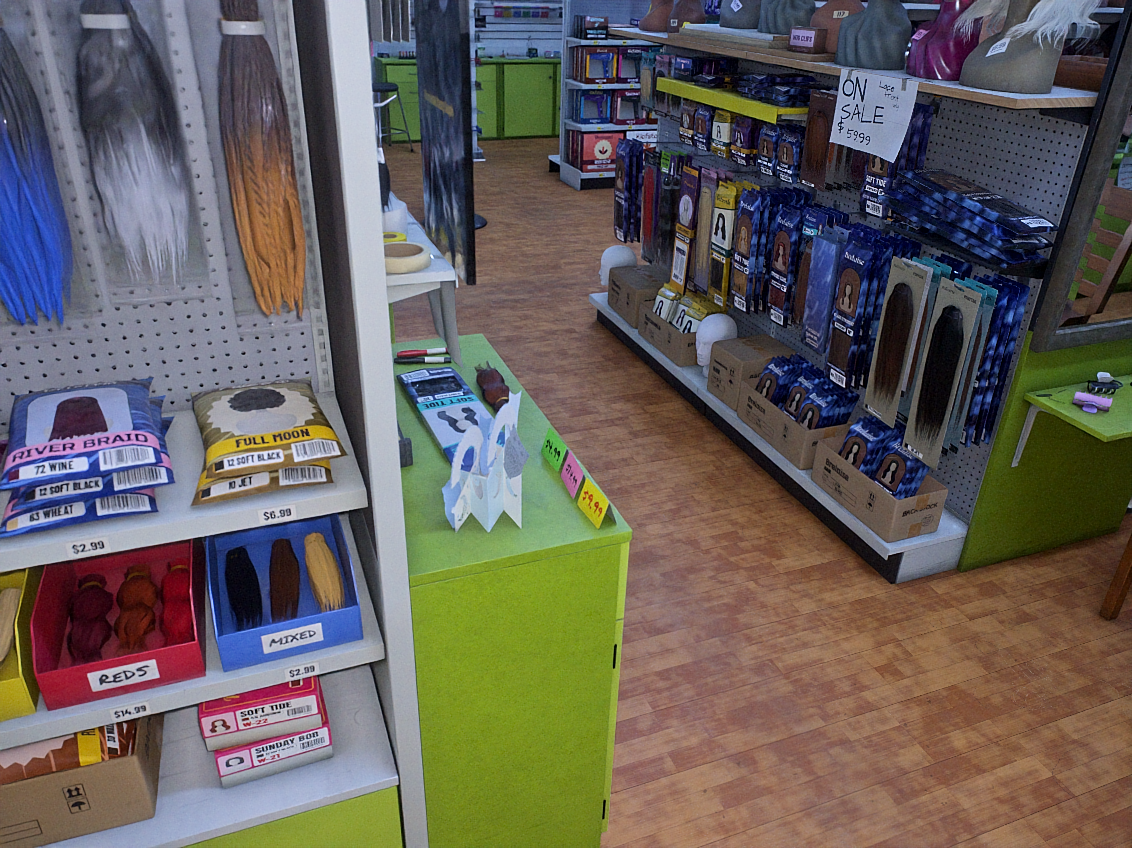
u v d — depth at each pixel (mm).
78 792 1349
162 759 1529
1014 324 2414
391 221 1567
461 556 1377
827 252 2835
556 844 1771
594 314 4767
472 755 1559
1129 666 2423
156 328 1419
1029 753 2138
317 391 1571
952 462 2789
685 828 1923
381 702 1665
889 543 2659
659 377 4053
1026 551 2870
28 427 1203
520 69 9189
